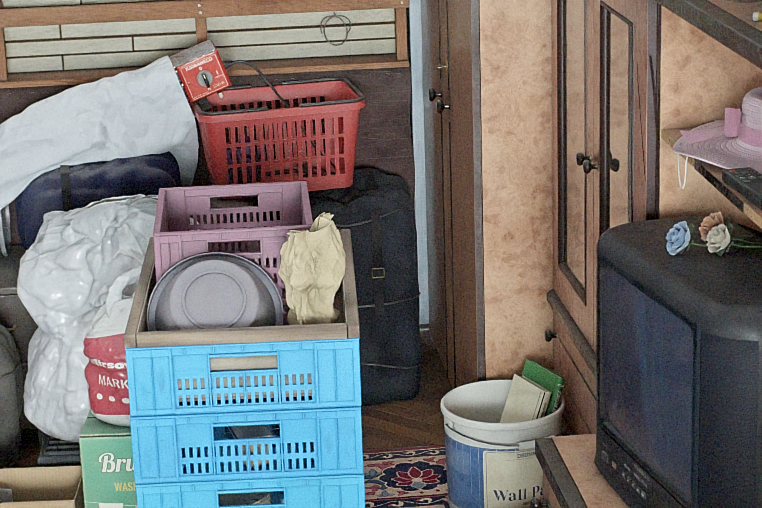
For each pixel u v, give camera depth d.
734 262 3.188
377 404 5.092
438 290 5.221
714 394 2.996
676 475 3.154
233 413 3.298
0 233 4.894
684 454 3.109
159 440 3.310
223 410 3.298
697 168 3.254
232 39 5.140
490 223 4.473
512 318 4.547
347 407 3.308
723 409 2.991
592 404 4.154
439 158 5.028
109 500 4.043
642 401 3.248
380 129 5.154
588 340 4.154
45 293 4.226
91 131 4.800
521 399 4.412
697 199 3.537
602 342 3.421
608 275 3.366
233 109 5.093
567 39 4.347
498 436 4.257
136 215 4.249
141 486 3.331
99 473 4.025
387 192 4.978
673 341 3.101
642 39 3.496
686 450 3.099
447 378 5.270
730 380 2.971
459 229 4.732
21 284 4.252
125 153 4.823
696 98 3.481
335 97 5.085
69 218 4.153
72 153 4.805
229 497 3.487
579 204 4.464
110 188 4.775
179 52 4.886
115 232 4.258
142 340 3.252
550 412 4.355
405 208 4.973
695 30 3.444
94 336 3.975
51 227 4.236
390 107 5.141
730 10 3.022
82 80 5.018
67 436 4.298
